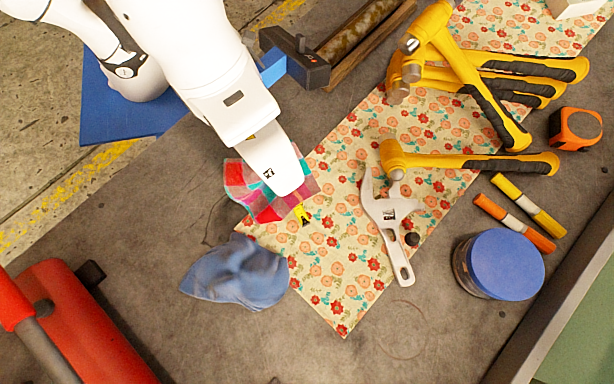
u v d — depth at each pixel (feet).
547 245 1.830
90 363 1.479
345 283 1.838
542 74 1.877
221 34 1.010
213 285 1.763
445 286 1.832
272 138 1.182
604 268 2.234
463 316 1.781
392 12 2.407
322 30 2.410
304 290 1.829
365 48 2.270
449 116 2.167
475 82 1.851
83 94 2.970
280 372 1.706
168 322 1.788
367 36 2.340
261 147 1.176
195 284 1.826
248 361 1.723
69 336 1.515
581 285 1.641
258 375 1.702
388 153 1.898
